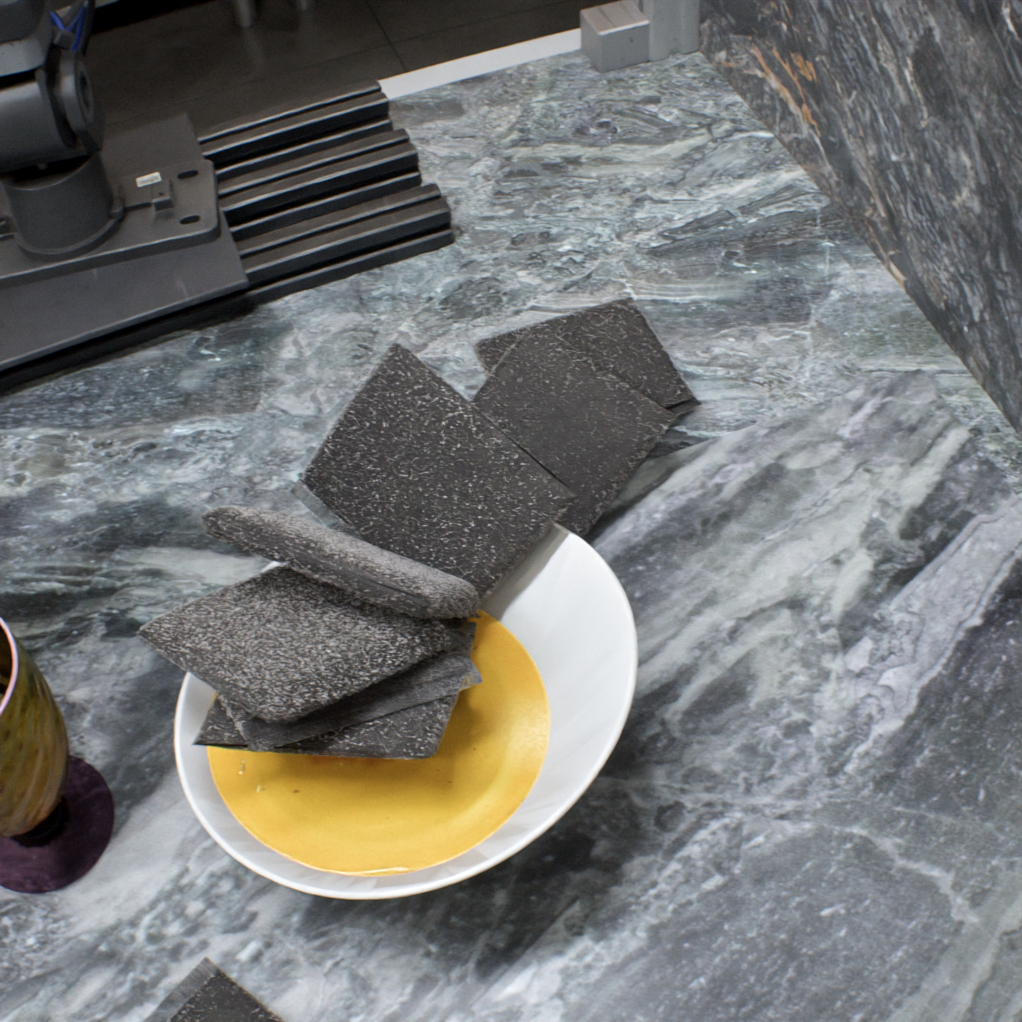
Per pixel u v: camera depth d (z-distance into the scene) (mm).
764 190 878
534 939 583
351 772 590
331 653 533
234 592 584
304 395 790
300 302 838
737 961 571
